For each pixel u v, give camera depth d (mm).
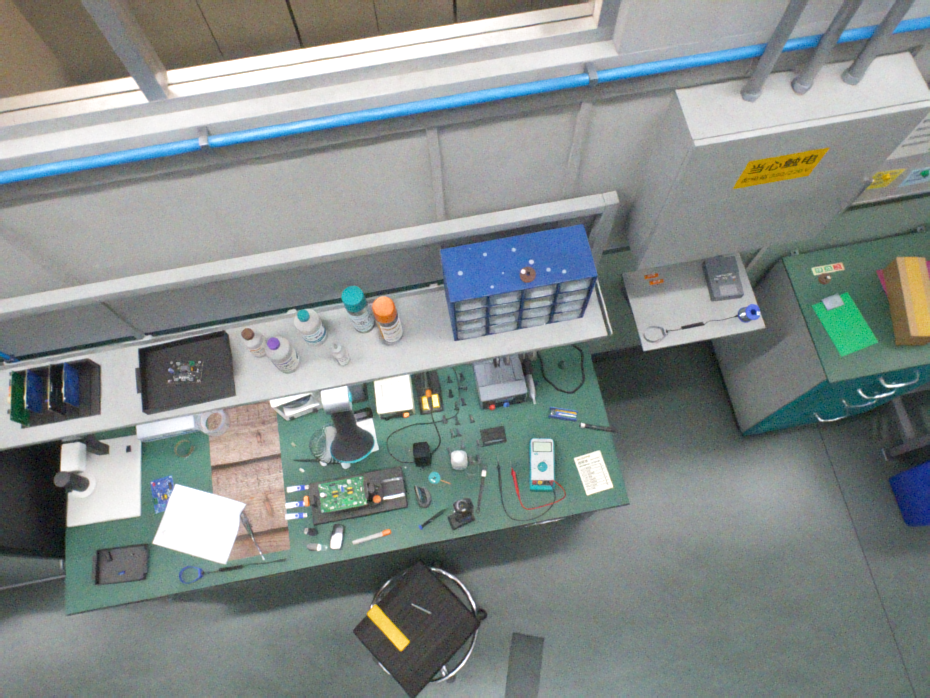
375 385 2566
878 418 3371
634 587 3131
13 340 2116
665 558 3171
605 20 1406
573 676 3014
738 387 3217
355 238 1868
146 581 2444
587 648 3051
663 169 1749
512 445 2585
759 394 3015
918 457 3305
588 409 2626
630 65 1455
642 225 1990
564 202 1895
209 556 2469
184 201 1633
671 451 3333
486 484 2539
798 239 2133
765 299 2804
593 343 3226
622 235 2238
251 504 2526
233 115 1413
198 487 2551
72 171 1401
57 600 3148
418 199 1816
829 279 2568
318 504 2424
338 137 1500
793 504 3242
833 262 2605
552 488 2440
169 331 2263
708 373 3459
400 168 1674
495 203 1907
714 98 1578
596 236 2053
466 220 1881
